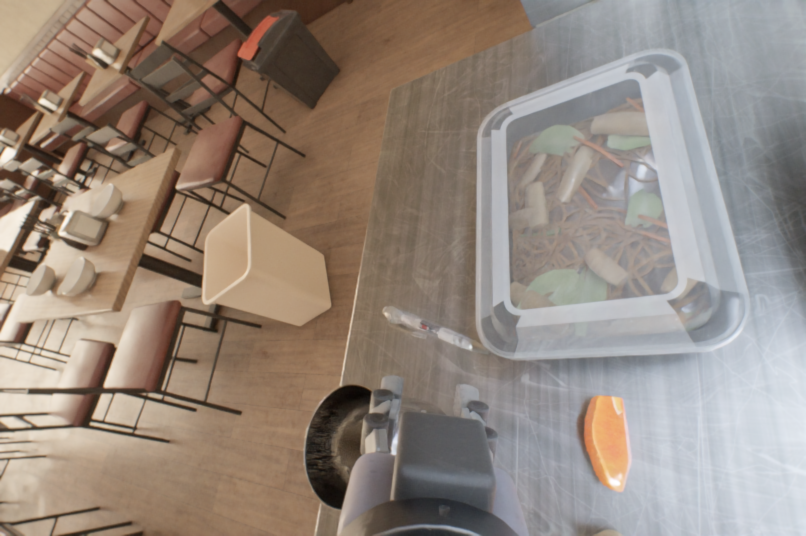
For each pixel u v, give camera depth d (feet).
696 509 0.805
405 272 1.428
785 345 0.825
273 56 8.287
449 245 1.369
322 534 1.224
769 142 0.974
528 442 1.013
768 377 0.820
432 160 1.562
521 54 1.517
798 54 1.012
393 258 1.483
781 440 0.777
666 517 0.824
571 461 0.949
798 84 0.987
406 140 1.687
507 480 0.527
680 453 0.850
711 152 1.036
